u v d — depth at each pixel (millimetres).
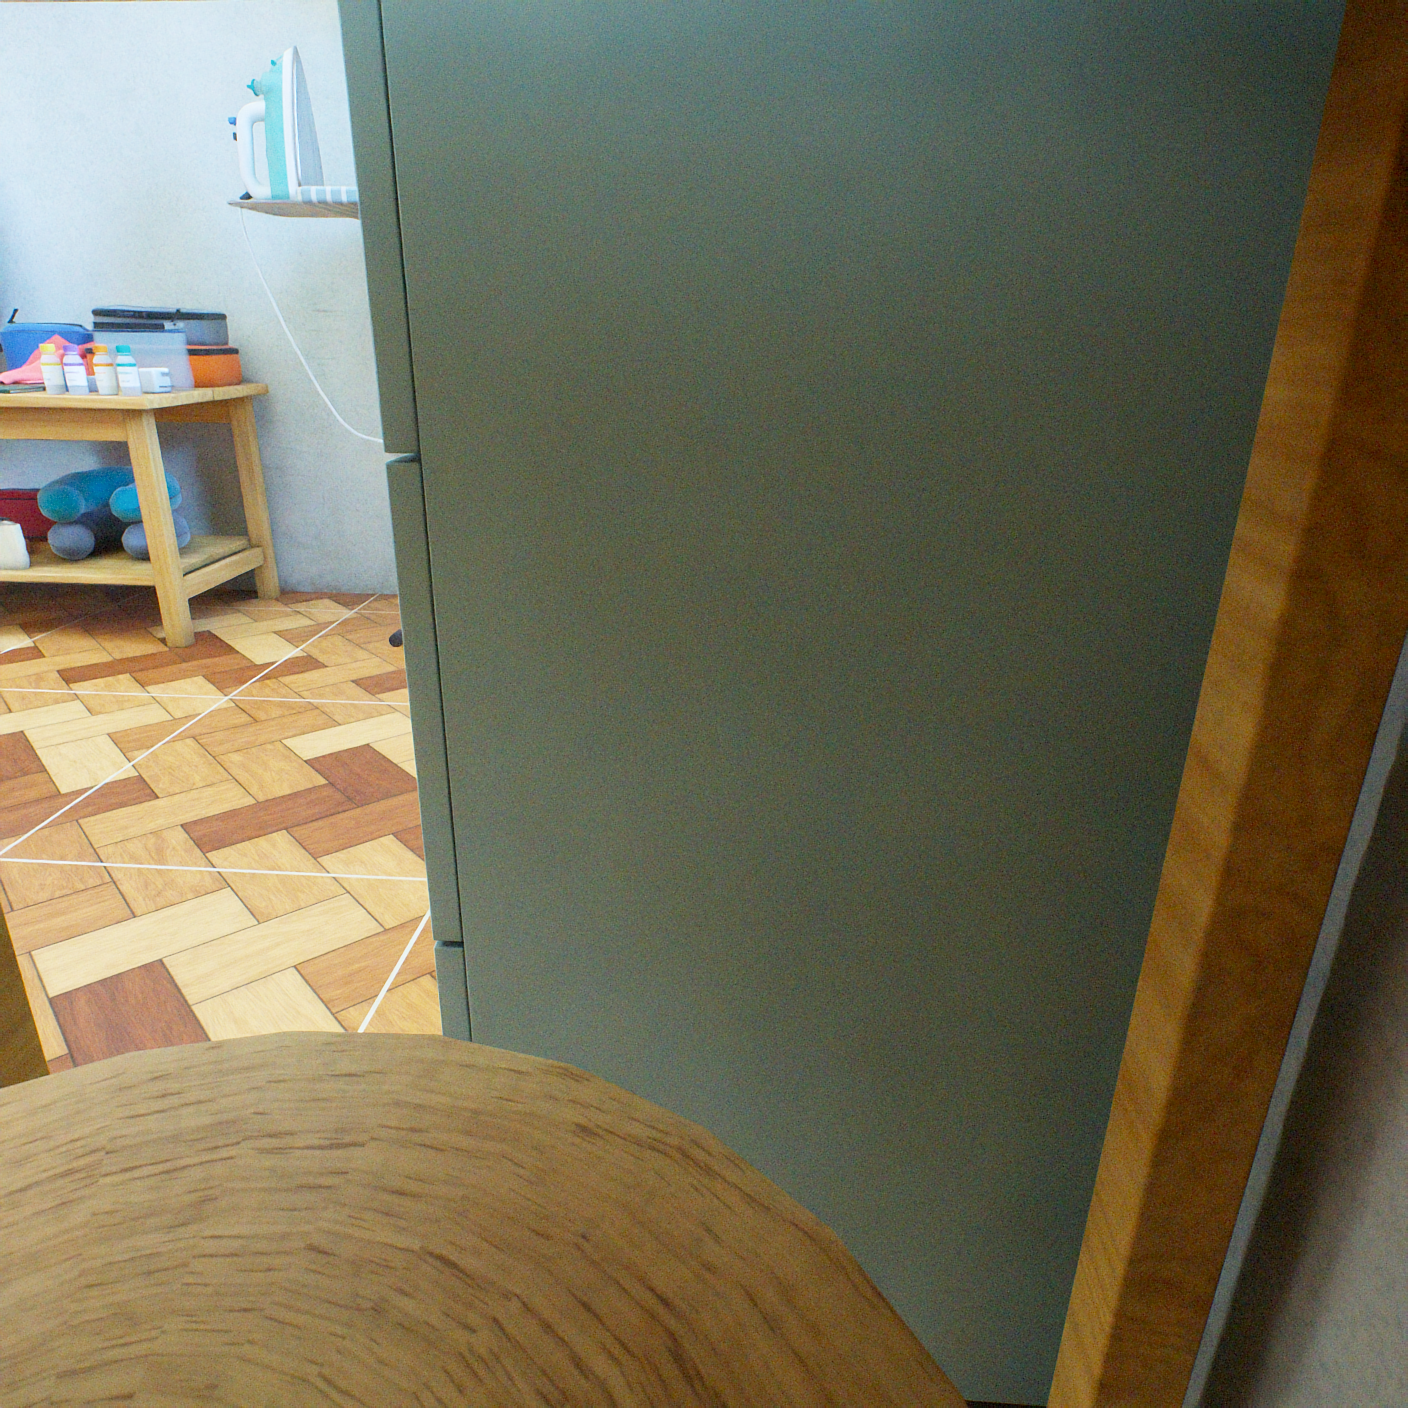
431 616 416
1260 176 335
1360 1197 355
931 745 419
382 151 353
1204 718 339
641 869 452
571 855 452
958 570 391
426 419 385
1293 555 288
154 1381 172
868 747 422
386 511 2402
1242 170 334
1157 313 352
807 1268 194
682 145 344
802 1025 477
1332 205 273
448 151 350
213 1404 169
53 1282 190
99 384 1863
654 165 347
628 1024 485
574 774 437
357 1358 176
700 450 382
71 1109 231
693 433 379
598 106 342
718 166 346
